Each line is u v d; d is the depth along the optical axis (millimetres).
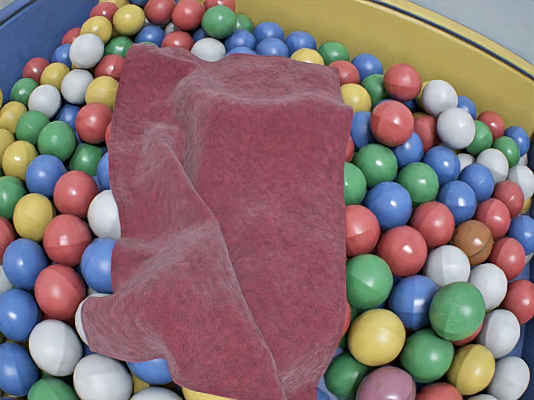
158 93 573
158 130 525
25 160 506
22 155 501
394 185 516
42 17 677
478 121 637
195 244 396
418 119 624
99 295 398
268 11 789
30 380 332
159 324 322
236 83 614
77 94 621
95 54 606
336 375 424
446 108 587
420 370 378
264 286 409
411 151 573
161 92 574
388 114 523
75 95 621
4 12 581
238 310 366
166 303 328
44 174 483
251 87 609
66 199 465
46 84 601
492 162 582
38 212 447
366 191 581
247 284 414
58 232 424
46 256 449
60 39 776
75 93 618
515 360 373
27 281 404
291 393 394
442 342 383
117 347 346
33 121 542
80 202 474
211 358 339
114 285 405
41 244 488
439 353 374
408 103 747
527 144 637
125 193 476
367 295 429
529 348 448
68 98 624
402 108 523
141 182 482
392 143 541
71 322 430
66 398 320
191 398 345
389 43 723
